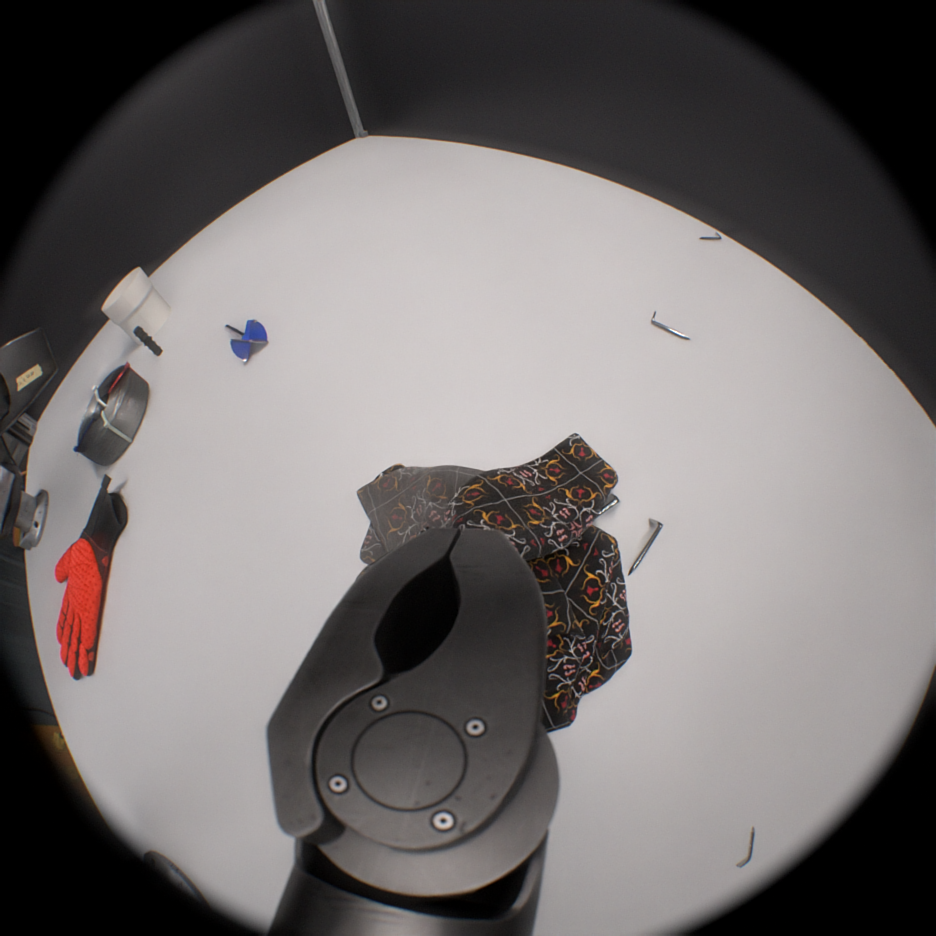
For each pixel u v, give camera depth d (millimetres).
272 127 512
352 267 383
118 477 312
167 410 338
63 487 331
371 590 109
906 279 163
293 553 252
